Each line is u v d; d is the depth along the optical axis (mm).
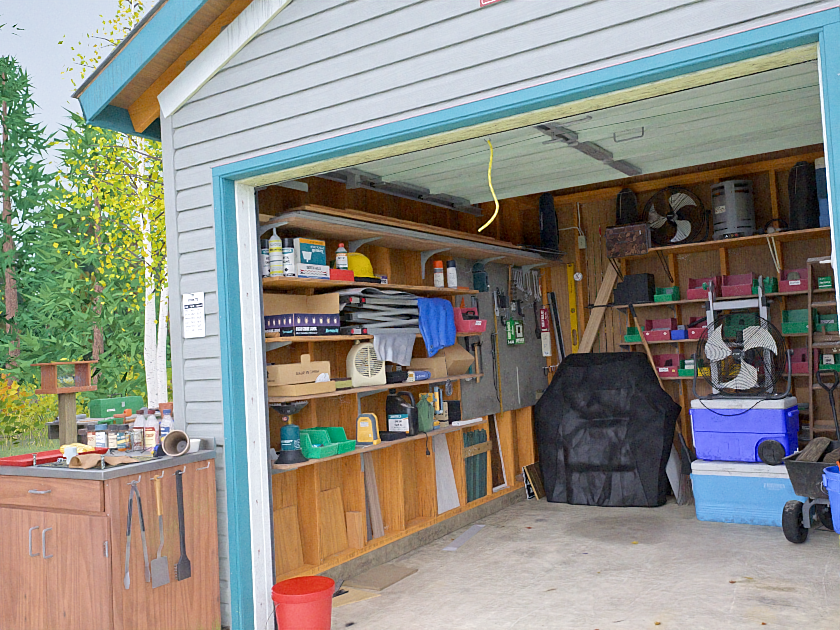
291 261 3884
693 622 3508
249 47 3477
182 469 3353
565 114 2807
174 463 3288
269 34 3426
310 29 3285
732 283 6203
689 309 6519
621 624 3527
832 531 4932
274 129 3393
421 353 5351
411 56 3009
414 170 4427
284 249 3882
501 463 6328
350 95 3167
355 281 4348
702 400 5430
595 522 5504
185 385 3693
